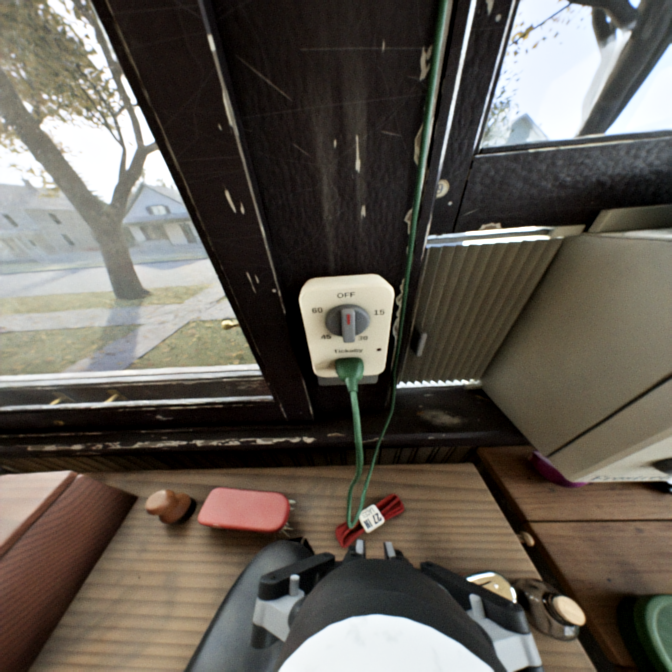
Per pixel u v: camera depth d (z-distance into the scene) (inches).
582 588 11.43
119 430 14.76
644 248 7.10
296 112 5.47
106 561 11.17
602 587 11.41
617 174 7.48
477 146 7.13
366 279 5.89
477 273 10.43
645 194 7.86
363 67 4.99
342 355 7.17
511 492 15.47
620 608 10.62
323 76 5.08
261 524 10.82
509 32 5.65
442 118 5.64
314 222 7.15
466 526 11.34
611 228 8.15
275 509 11.34
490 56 5.80
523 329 11.95
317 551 10.91
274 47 4.81
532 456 16.13
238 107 5.42
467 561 10.22
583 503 14.61
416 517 11.81
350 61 4.93
